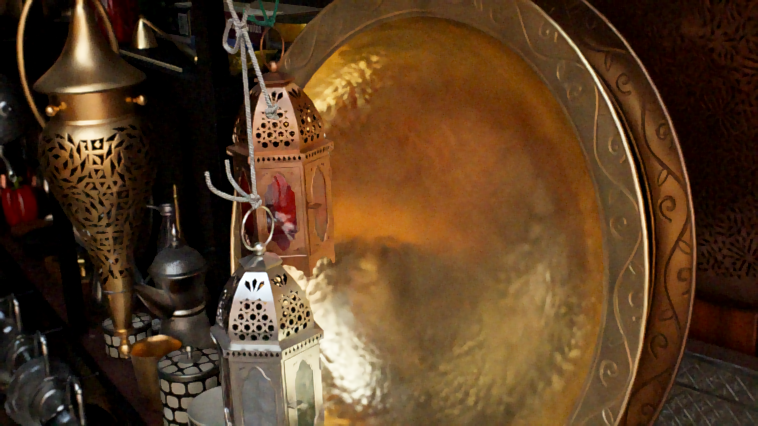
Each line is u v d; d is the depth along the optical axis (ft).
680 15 2.448
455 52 2.355
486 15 2.082
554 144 2.243
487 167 2.435
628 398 1.817
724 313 2.547
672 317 1.928
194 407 3.889
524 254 2.351
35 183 7.322
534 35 1.983
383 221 2.690
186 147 5.223
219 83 2.907
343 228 2.738
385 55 2.472
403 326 2.640
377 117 2.615
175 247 4.485
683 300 1.907
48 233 6.622
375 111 2.607
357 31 2.397
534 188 2.326
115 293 3.309
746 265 2.357
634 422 1.995
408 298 2.638
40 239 6.547
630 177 1.815
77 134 3.039
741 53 2.153
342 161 2.697
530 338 2.335
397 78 2.521
